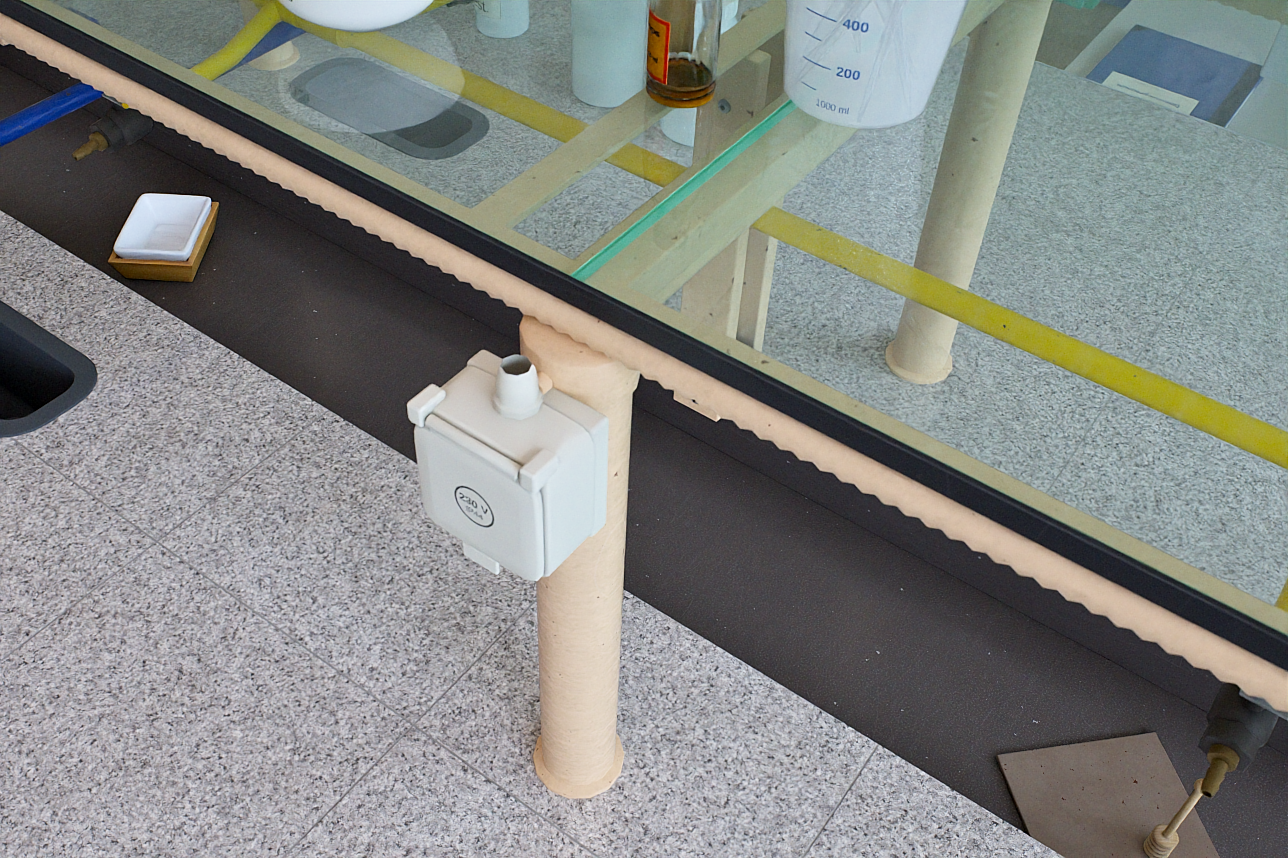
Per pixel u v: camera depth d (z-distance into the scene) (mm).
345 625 1041
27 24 785
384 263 1507
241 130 710
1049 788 1071
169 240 1501
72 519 1106
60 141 1675
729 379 586
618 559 769
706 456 1328
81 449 1164
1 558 1074
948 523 550
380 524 1117
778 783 958
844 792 955
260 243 1544
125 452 1163
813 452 577
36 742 956
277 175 710
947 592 1217
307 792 937
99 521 1106
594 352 634
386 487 1147
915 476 550
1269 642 487
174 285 1483
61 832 907
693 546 1243
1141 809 1061
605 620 800
